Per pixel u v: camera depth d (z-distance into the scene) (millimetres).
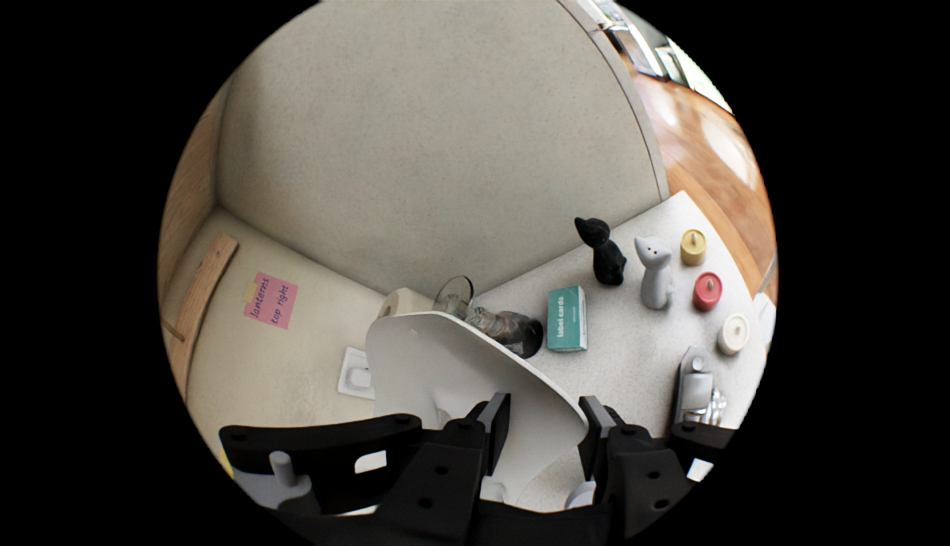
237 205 252
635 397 181
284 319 298
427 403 141
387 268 395
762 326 247
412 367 135
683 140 878
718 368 119
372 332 140
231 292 237
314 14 68
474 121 193
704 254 163
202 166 137
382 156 223
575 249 332
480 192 264
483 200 273
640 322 215
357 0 72
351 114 179
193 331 151
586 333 257
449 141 211
